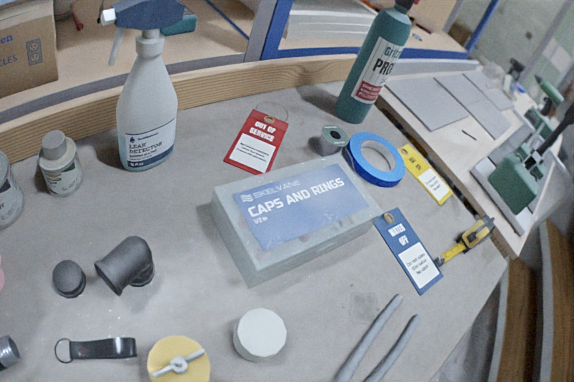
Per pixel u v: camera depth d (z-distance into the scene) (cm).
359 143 62.1
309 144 60.5
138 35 33.4
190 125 54.9
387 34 52.8
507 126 101.3
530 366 109.6
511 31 365.5
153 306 35.5
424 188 63.2
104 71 47.2
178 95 53.3
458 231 58.7
